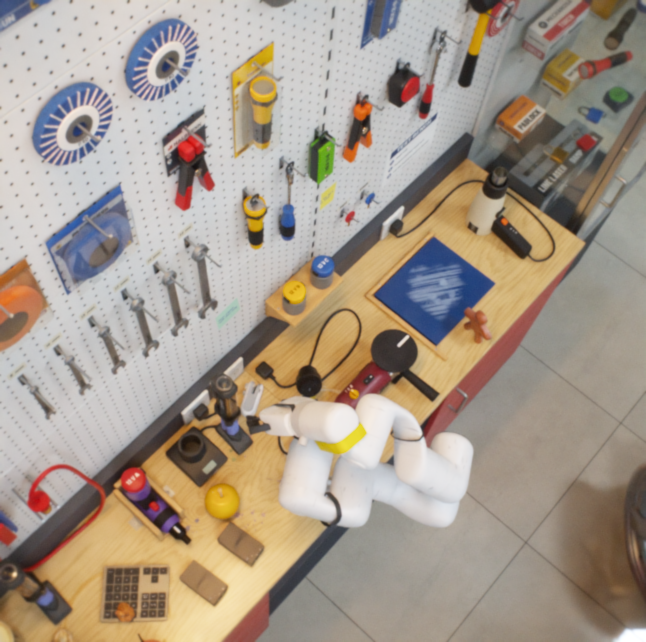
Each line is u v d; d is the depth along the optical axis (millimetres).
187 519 2048
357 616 2830
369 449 1578
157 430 2038
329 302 2328
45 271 1271
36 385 1480
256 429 1703
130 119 1187
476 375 2555
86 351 1542
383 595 2864
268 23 1298
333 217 2090
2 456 1557
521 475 3074
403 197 2373
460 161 2534
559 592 2899
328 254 2248
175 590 1975
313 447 1817
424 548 2940
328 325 2297
